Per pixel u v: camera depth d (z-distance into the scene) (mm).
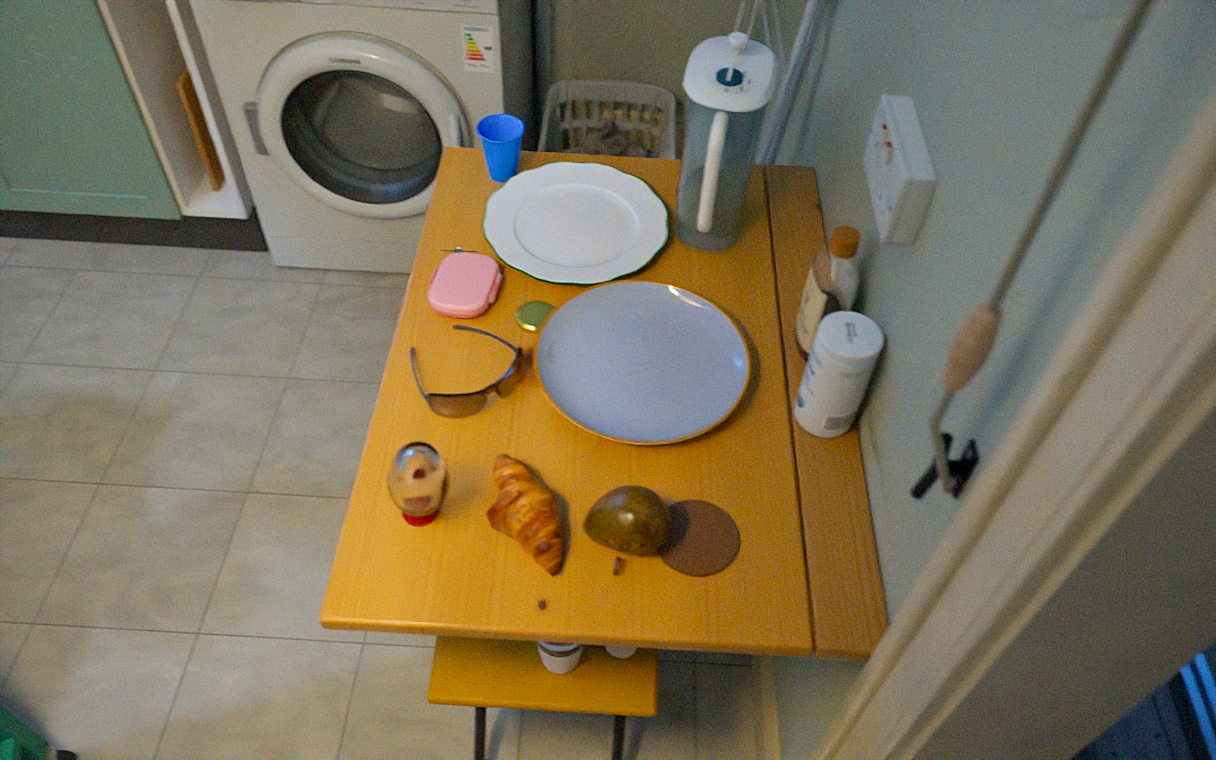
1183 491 529
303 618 1731
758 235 1353
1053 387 585
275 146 1980
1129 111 565
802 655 953
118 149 2075
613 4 2391
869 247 1128
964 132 837
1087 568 599
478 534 1013
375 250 2263
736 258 1319
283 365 2129
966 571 732
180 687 1638
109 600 1740
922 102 959
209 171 2214
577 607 961
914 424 926
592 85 2500
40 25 1852
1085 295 605
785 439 1112
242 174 2188
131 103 1972
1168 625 653
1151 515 549
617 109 2627
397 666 1678
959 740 838
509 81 2006
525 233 1326
